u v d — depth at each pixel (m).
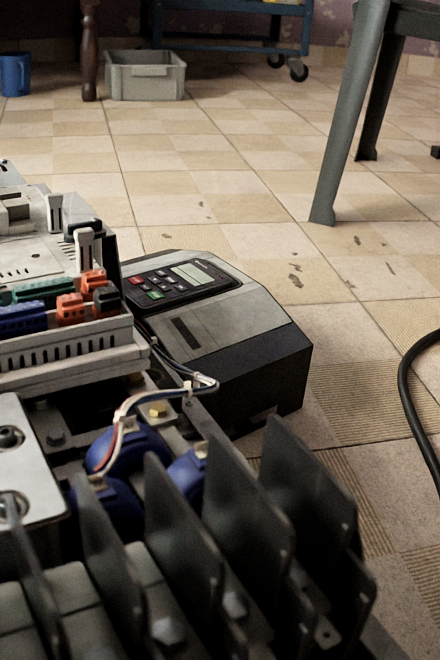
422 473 0.676
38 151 1.532
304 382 0.740
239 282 0.759
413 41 2.940
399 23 1.050
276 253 1.118
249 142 1.695
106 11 2.590
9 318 0.389
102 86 2.213
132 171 1.435
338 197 1.382
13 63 1.962
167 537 0.284
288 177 1.469
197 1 2.217
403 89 2.620
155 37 2.253
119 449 0.327
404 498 0.643
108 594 0.272
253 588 0.292
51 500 0.311
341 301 0.989
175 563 0.282
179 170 1.459
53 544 0.317
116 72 1.965
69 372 0.403
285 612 0.267
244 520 0.285
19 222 0.498
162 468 0.275
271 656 0.264
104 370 0.416
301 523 0.306
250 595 0.297
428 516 0.622
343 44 2.884
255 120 1.907
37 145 1.574
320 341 0.889
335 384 0.806
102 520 0.248
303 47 2.387
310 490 0.293
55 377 0.400
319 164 1.575
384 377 0.825
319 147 1.707
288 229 1.211
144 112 1.908
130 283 0.723
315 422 0.741
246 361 0.673
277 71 2.696
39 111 1.873
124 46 2.680
